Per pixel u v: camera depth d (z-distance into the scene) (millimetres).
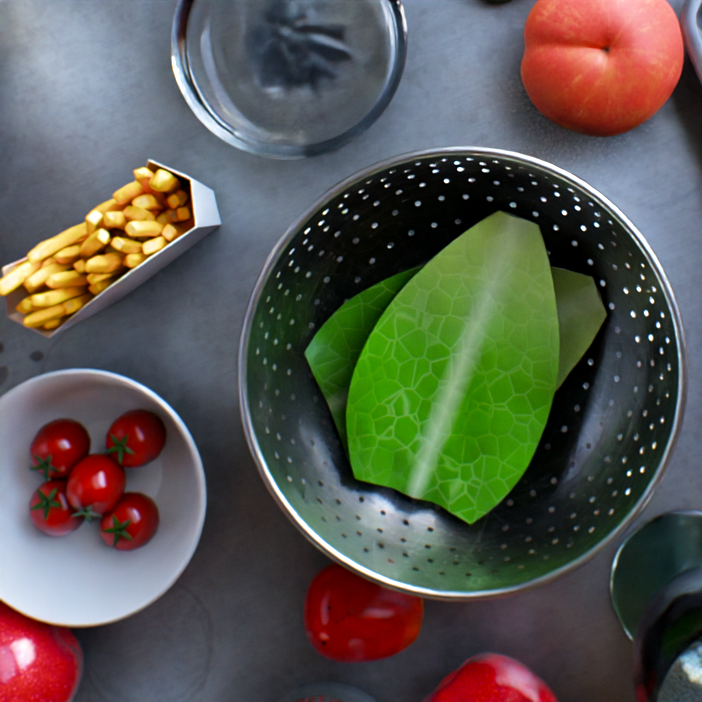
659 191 633
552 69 567
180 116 637
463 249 581
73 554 609
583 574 626
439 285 584
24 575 585
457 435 587
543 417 588
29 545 601
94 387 606
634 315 631
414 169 570
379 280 617
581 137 634
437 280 583
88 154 637
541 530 575
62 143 637
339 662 626
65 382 587
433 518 589
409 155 540
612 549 626
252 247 634
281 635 626
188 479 608
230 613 627
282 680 626
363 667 625
